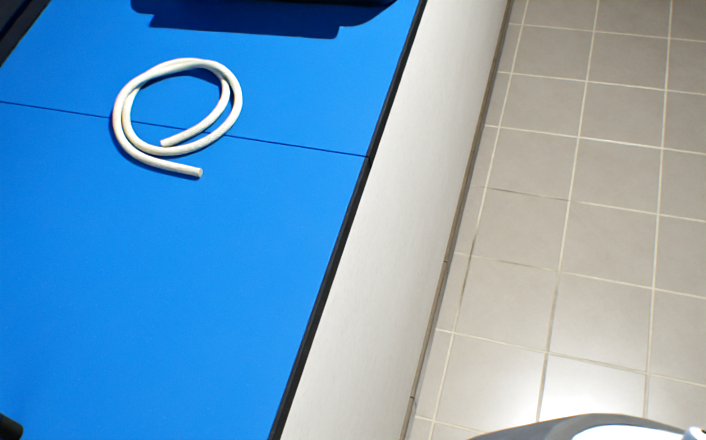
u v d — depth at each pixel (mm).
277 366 549
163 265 617
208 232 631
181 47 779
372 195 769
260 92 723
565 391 1443
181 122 713
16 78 785
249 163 671
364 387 915
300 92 716
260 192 649
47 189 685
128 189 672
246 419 528
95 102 746
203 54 768
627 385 1434
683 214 1641
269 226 626
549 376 1465
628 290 1551
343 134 676
